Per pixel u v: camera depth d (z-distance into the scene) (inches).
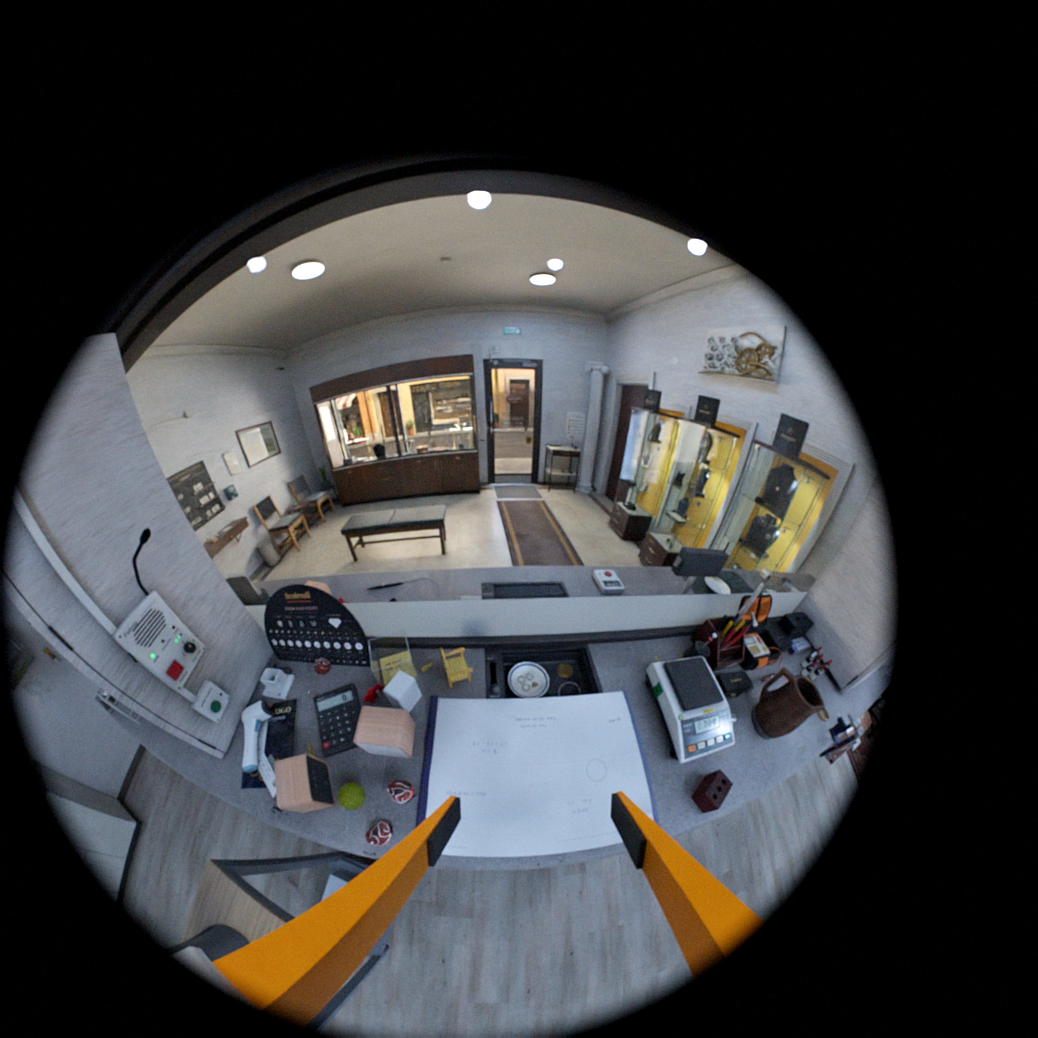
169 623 13.20
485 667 24.91
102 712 33.39
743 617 19.60
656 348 62.23
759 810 22.93
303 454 152.64
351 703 22.27
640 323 62.95
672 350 54.32
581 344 100.75
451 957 19.90
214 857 28.91
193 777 15.69
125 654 9.68
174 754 17.08
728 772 12.08
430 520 99.85
